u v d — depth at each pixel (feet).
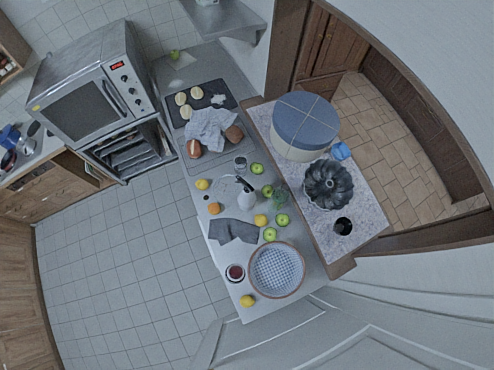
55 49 3.124
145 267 5.532
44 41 2.803
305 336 2.274
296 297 2.778
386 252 1.922
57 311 4.771
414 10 0.766
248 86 4.195
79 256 5.557
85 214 6.103
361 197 3.070
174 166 6.740
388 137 7.212
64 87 2.584
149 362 4.439
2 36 1.790
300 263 2.725
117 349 4.512
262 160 3.611
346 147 3.277
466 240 0.939
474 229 0.962
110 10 3.116
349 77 8.481
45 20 2.447
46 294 4.951
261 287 2.736
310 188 3.118
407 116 7.046
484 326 0.678
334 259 2.729
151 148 5.633
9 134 3.411
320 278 2.872
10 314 3.168
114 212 6.148
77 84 2.690
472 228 0.997
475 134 0.754
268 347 2.386
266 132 3.516
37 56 2.962
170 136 5.291
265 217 3.068
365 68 8.097
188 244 5.813
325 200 3.022
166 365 4.433
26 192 4.170
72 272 5.338
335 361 1.485
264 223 3.039
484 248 0.811
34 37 2.574
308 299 3.799
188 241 5.847
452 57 0.708
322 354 1.702
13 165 3.492
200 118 3.885
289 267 2.919
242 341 2.966
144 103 3.871
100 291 5.180
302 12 2.187
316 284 2.840
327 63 5.165
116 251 5.680
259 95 3.848
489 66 0.522
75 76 2.595
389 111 7.753
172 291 5.297
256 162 3.472
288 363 1.794
